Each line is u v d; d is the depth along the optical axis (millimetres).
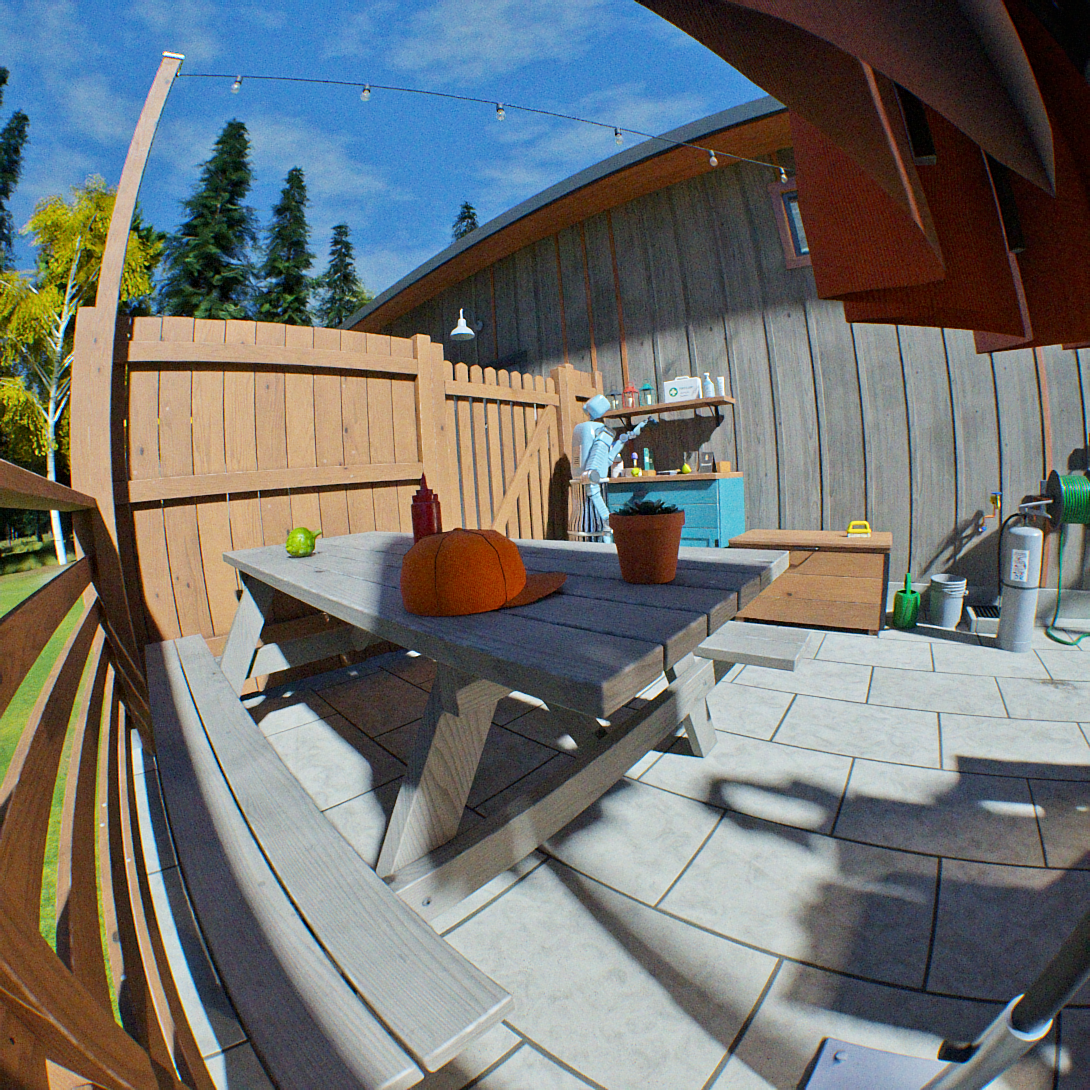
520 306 4337
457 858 563
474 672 507
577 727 963
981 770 884
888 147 153
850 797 995
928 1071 213
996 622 1722
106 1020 140
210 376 1686
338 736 1609
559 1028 505
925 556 2286
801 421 2769
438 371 2569
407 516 2502
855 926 586
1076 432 1502
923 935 490
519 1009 550
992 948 371
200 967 520
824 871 767
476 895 859
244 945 324
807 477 2791
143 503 1499
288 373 1965
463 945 708
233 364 1760
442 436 2608
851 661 1862
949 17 80
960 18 79
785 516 2921
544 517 3334
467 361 4956
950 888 567
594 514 2940
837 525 2682
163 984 357
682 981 577
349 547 1547
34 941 124
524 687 453
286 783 667
